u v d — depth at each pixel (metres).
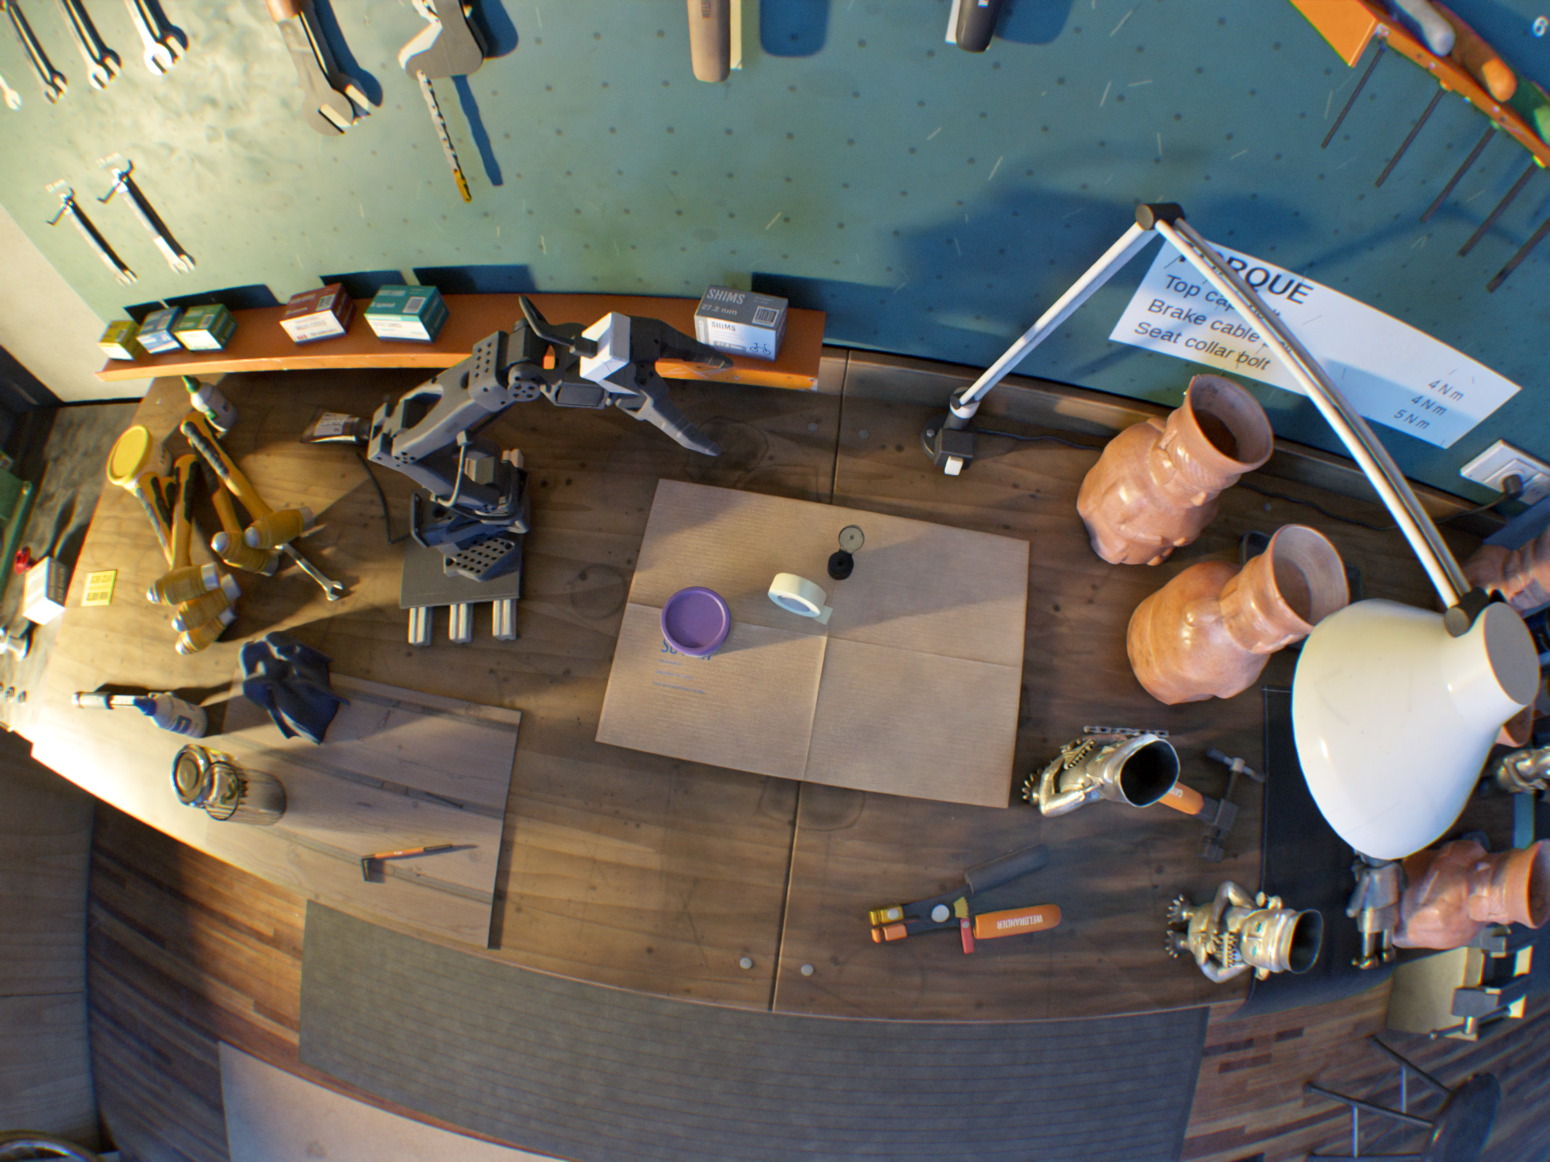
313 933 1.377
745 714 0.720
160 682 0.701
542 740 0.708
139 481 0.718
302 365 0.702
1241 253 0.522
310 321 0.671
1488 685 0.218
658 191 0.581
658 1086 1.316
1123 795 0.504
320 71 0.398
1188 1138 1.241
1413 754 0.256
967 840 0.685
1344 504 0.839
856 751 0.710
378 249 0.649
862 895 0.666
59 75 0.292
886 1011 0.624
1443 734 0.244
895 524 0.794
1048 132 0.463
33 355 0.809
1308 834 0.678
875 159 0.524
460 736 0.703
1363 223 0.433
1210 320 0.617
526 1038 1.338
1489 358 0.502
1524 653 0.217
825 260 0.650
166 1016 1.223
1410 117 0.313
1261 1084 1.280
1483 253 0.389
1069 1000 0.625
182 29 0.318
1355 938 0.628
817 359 0.699
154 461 0.766
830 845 0.682
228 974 1.306
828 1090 1.324
